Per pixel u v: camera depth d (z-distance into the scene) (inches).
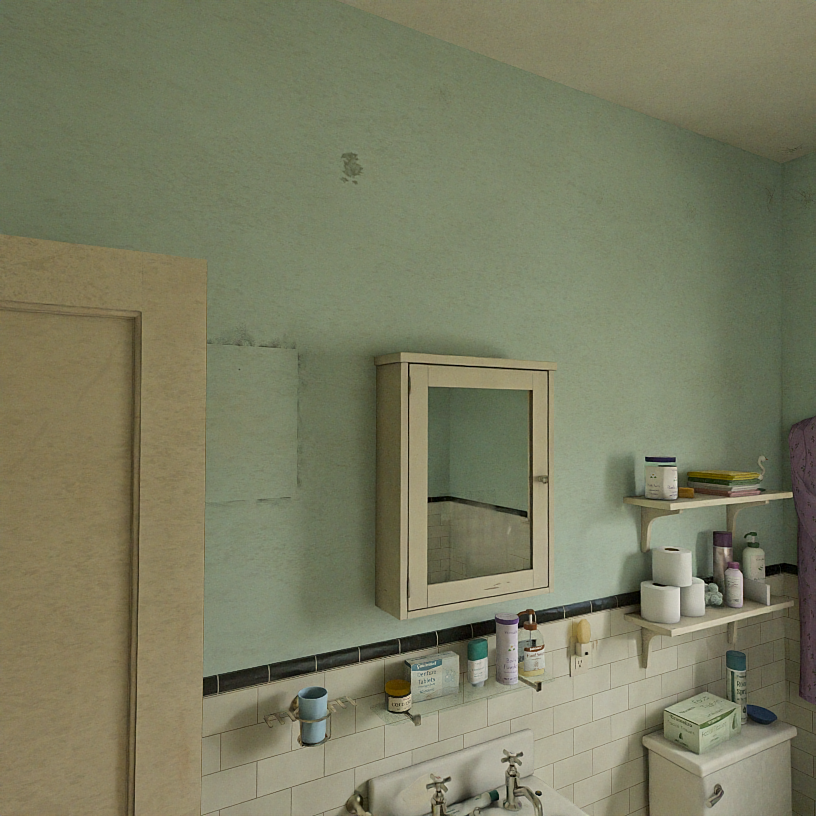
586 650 70.28
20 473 36.90
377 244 58.94
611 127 75.08
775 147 87.75
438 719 61.67
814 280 88.87
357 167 57.99
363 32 58.49
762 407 90.01
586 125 72.98
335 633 56.28
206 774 50.51
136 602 39.48
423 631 60.93
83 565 38.38
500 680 61.92
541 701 68.39
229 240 51.95
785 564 91.51
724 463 85.39
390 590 55.63
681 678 80.21
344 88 57.43
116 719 39.14
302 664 54.10
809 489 86.99
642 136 77.83
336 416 56.59
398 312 59.99
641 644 76.56
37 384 37.36
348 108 57.61
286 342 54.31
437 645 61.17
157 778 39.83
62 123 45.99
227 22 52.14
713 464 84.18
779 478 91.91
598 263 73.72
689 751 72.22
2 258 36.28
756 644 88.43
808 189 89.78
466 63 64.41
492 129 66.01
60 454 37.87
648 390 77.86
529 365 61.47
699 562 82.40
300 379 54.91
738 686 78.87
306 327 55.25
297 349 54.81
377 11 58.64
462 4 57.63
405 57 60.75
